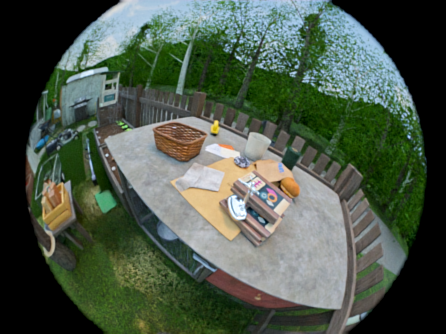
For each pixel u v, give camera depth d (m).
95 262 0.576
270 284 0.252
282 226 0.433
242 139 1.005
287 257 0.330
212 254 0.304
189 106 1.291
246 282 0.253
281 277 0.272
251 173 0.465
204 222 0.380
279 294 0.225
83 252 0.548
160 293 0.678
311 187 0.719
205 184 0.499
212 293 0.842
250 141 0.730
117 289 0.508
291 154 0.708
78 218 0.754
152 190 0.413
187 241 0.315
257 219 0.373
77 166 1.228
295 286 0.244
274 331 0.299
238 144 0.904
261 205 0.366
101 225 0.897
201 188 0.477
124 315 0.304
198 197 0.447
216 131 0.896
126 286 0.591
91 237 0.749
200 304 0.695
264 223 0.365
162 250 0.994
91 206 0.992
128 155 0.514
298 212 0.512
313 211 0.540
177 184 0.458
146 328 0.298
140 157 0.529
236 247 0.337
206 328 0.485
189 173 0.526
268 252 0.339
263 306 0.491
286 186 0.562
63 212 0.371
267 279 0.265
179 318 0.536
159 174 0.484
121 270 0.672
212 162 0.645
